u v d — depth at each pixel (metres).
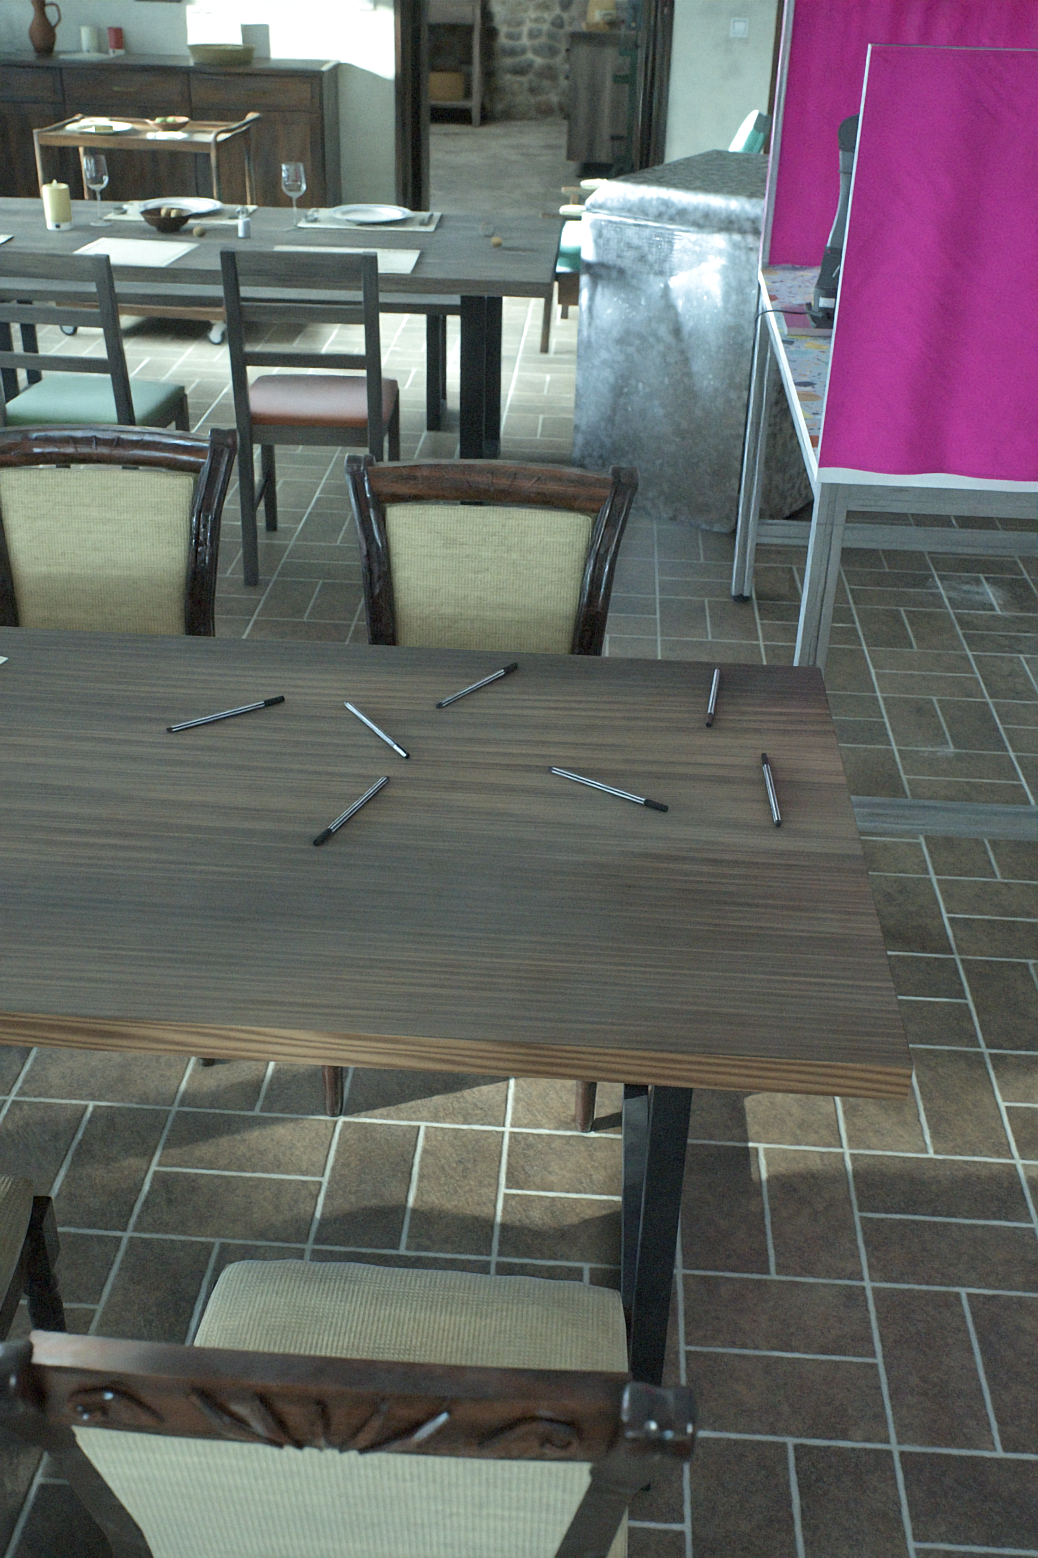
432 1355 1.519
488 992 1.558
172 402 4.246
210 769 1.926
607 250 4.504
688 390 4.562
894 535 4.161
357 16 7.712
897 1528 1.894
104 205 5.014
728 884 1.734
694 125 7.862
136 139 6.033
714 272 4.369
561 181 9.982
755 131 5.926
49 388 4.253
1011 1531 1.894
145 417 4.081
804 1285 2.217
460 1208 2.328
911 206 2.356
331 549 4.547
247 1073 2.576
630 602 4.269
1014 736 3.654
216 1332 1.542
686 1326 2.149
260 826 1.815
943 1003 2.780
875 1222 2.324
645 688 2.145
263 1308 1.561
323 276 3.879
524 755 1.975
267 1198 2.336
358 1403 0.958
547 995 1.556
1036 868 3.168
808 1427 2.014
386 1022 1.513
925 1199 2.367
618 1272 2.229
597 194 4.462
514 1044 1.495
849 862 1.779
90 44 7.717
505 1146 2.443
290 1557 1.144
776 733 2.041
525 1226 2.300
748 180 4.467
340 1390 0.953
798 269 3.867
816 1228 2.311
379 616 2.487
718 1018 1.531
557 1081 2.577
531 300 7.220
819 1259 2.259
